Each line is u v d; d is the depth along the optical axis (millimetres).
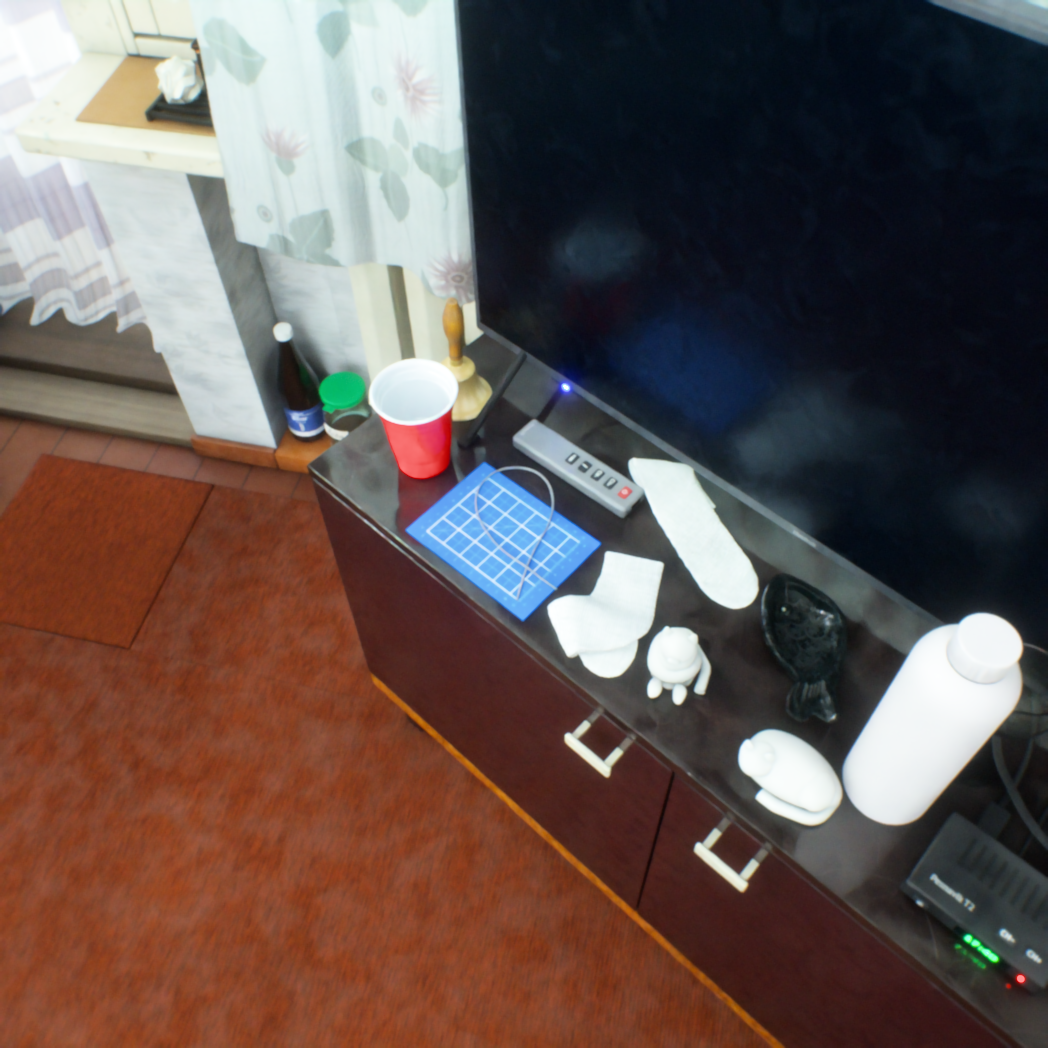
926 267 745
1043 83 609
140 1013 1512
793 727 1001
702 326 957
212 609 1928
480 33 924
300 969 1544
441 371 1138
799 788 929
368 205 1402
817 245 803
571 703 1077
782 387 932
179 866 1640
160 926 1585
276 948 1563
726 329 936
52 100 1488
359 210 1407
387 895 1608
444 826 1672
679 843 1109
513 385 1282
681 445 1099
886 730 846
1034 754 980
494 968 1541
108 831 1676
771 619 1044
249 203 1444
